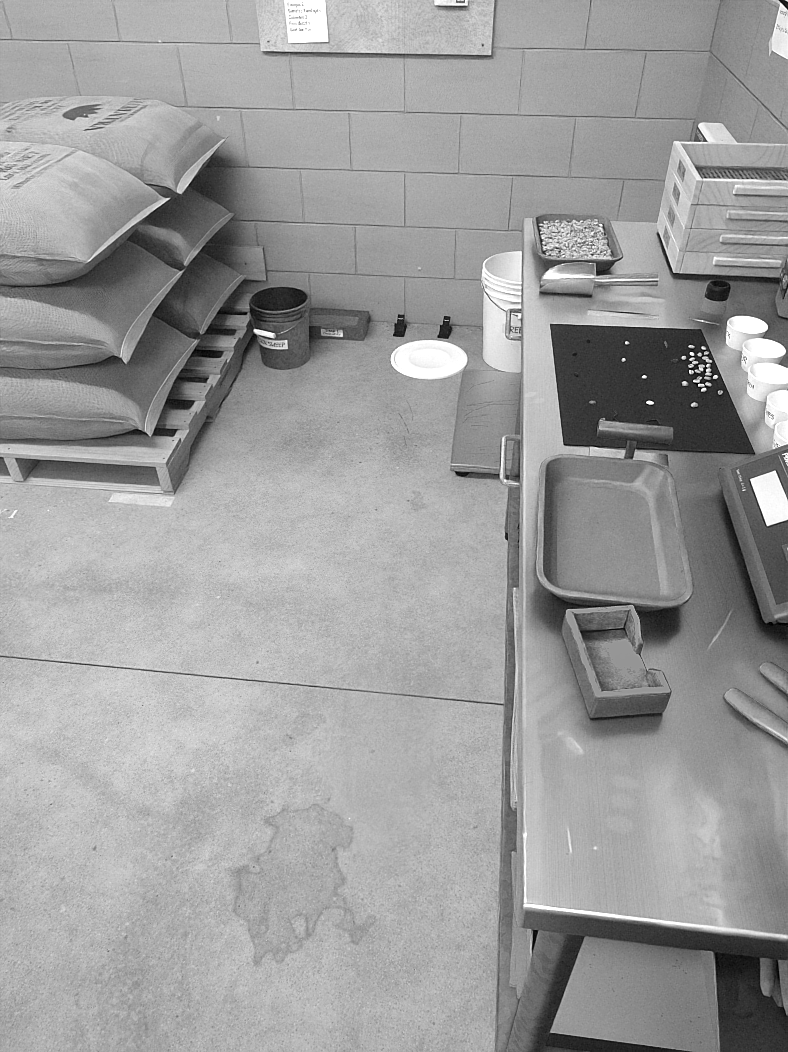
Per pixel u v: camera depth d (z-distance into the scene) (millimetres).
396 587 2099
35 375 2257
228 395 2863
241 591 2090
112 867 1515
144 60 2767
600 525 904
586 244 1525
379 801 1620
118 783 1654
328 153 2897
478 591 2086
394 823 1582
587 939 1163
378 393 2870
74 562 2180
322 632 1977
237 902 1463
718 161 1532
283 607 2044
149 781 1657
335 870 1509
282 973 1369
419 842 1551
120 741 1733
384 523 2303
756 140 2014
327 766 1683
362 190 2969
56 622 2007
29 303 2085
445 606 2045
